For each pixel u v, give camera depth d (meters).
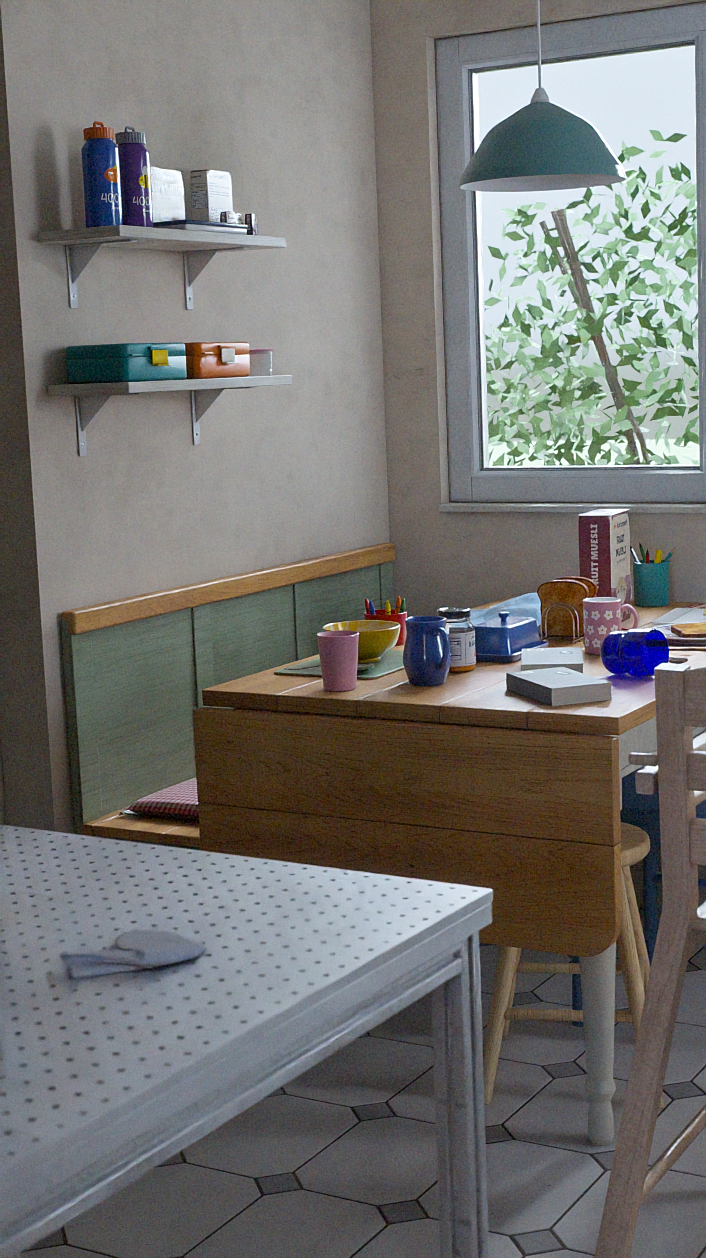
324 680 3.176
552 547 4.321
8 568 3.410
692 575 4.156
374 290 4.427
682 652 3.434
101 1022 1.478
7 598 3.422
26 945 1.687
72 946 1.678
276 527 4.084
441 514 4.458
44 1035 1.454
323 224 4.209
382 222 4.422
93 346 3.336
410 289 4.410
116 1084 1.348
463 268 4.381
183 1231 2.794
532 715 2.918
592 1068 3.019
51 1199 1.269
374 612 3.649
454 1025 1.797
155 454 3.678
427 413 4.436
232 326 3.900
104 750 3.533
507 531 4.375
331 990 1.554
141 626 3.621
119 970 1.599
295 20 4.071
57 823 3.453
